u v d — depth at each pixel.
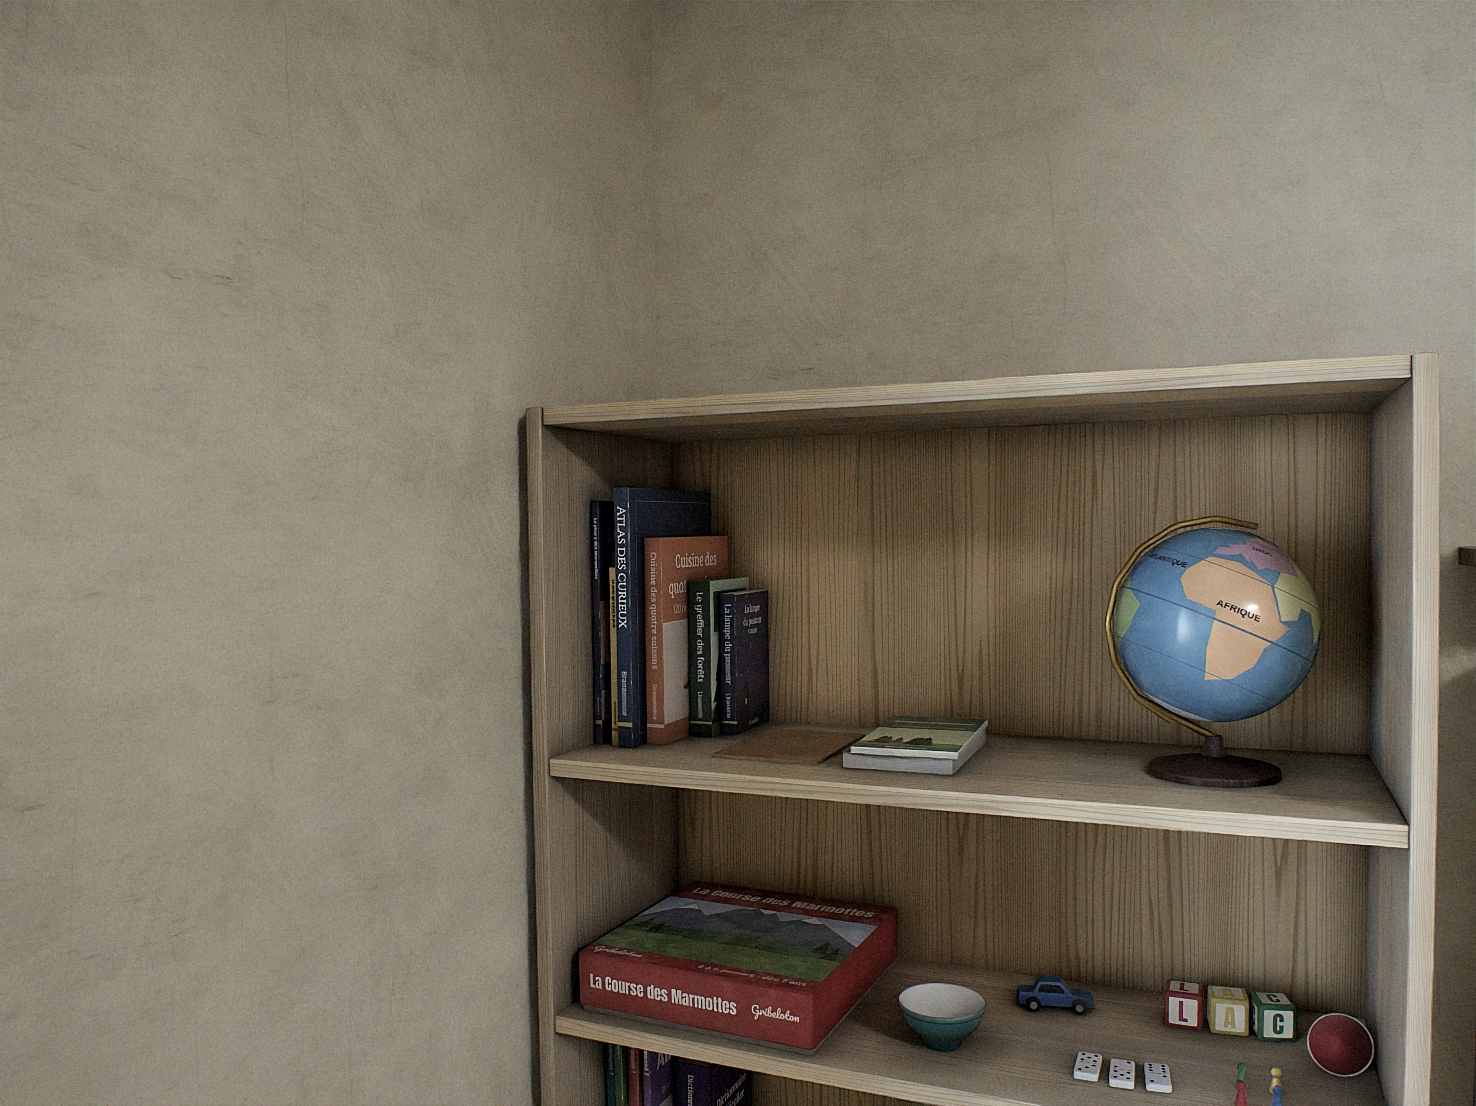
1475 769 1.239
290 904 0.998
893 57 1.479
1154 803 1.054
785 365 1.553
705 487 1.572
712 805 1.583
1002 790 1.118
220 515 0.931
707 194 1.592
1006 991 1.364
